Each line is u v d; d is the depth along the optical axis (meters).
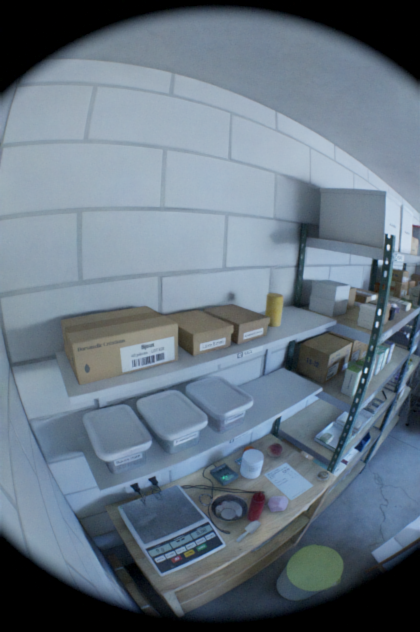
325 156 1.194
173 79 0.646
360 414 1.552
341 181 1.329
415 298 1.645
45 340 0.665
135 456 0.676
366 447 1.709
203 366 0.694
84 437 0.783
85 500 0.852
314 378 1.315
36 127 0.473
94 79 0.506
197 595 0.745
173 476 1.120
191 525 0.804
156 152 0.712
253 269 1.077
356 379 1.126
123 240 0.740
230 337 0.788
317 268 1.353
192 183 0.817
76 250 0.663
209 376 1.083
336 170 1.277
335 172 1.275
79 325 0.612
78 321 0.638
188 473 1.176
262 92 0.761
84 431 0.800
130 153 0.667
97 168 0.626
